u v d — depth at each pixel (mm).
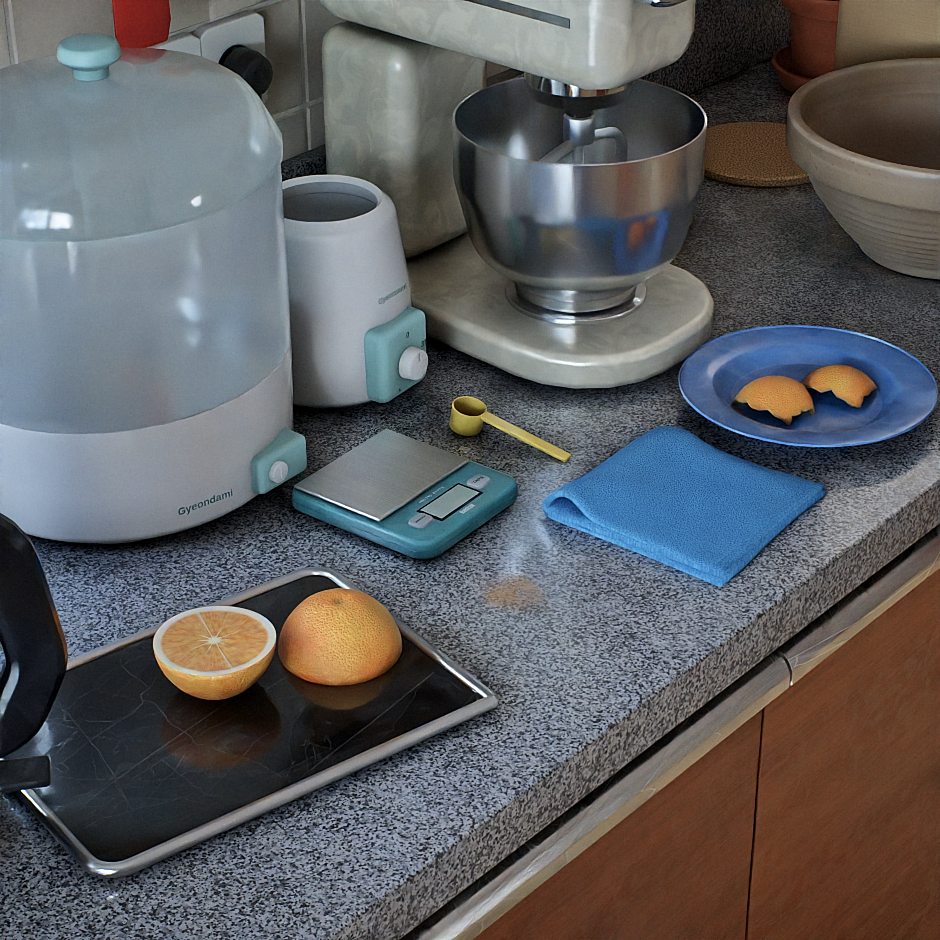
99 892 1207
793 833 1649
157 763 1291
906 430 1616
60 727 1323
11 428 1464
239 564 1498
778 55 2318
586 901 1430
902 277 1890
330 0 1752
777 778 1594
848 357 1732
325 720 1327
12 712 1205
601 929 1460
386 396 1672
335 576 1461
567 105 1660
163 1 1644
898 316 1823
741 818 1570
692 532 1512
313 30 1845
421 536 1496
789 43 2394
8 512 1511
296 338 1649
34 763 1241
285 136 1862
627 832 1442
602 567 1491
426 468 1570
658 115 1779
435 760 1307
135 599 1461
